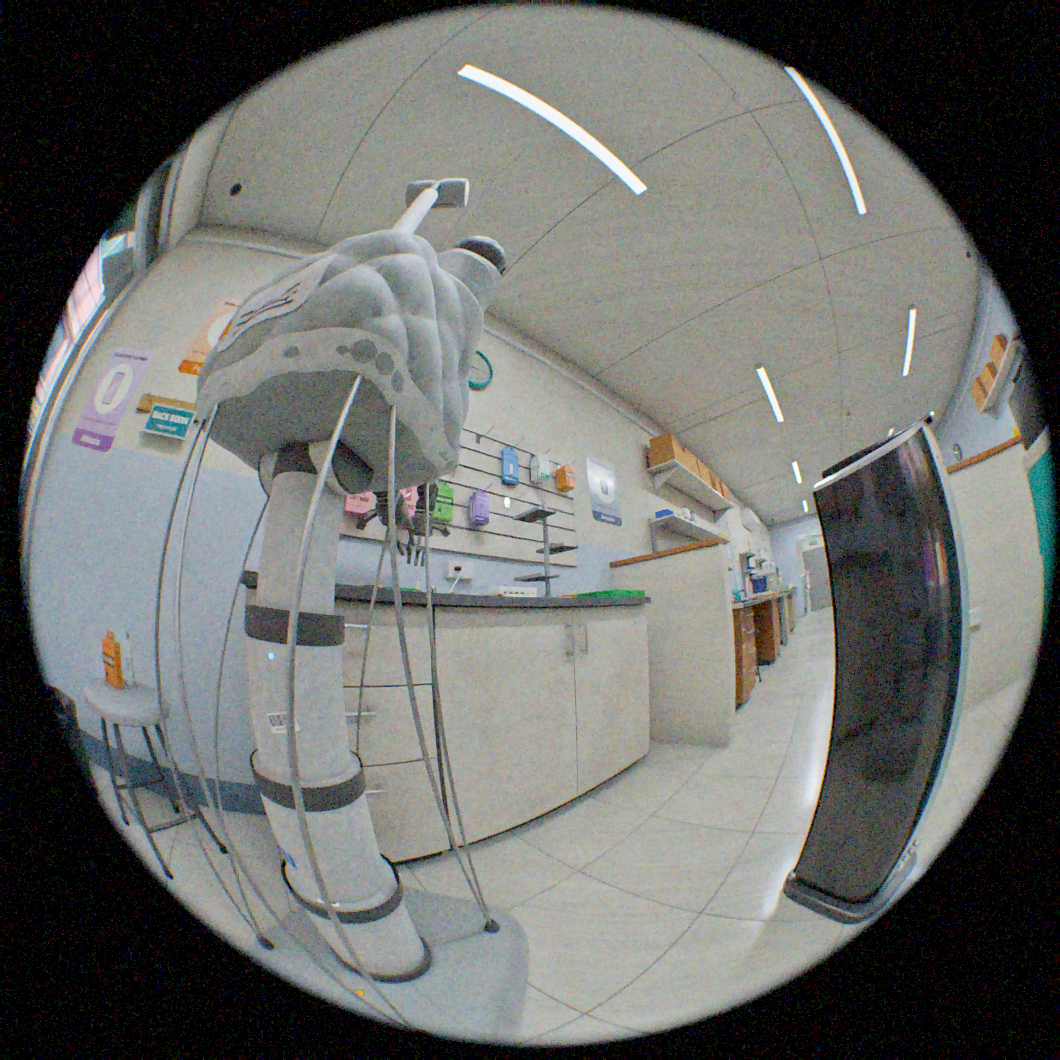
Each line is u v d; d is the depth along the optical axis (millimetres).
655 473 2848
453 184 609
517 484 1656
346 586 664
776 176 643
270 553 264
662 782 1063
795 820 485
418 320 276
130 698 209
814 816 305
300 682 236
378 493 729
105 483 354
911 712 195
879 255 712
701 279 1558
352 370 233
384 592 724
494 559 1513
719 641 1460
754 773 901
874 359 1698
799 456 3859
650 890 422
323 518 309
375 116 445
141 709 216
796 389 2472
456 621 866
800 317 1624
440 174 910
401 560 1210
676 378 2588
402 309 253
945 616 182
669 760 1274
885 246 600
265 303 220
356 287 208
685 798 885
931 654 193
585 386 2434
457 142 735
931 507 231
